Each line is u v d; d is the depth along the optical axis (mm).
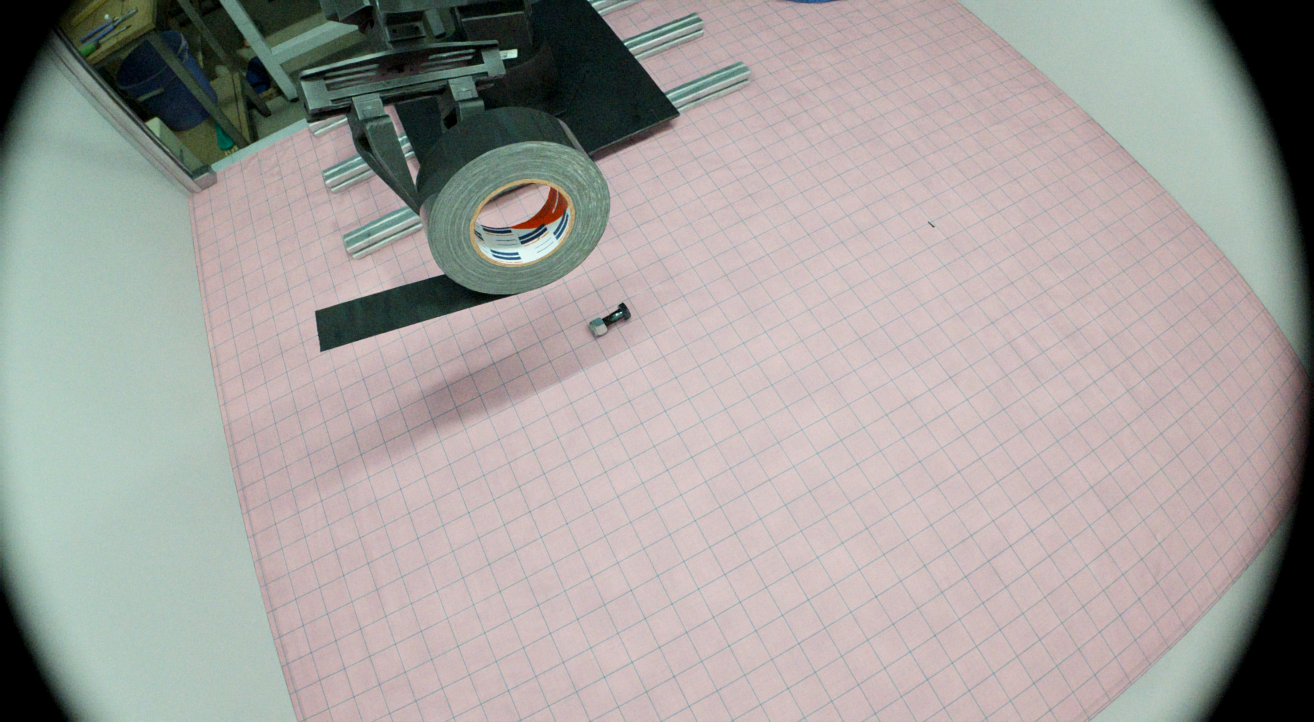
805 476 672
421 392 749
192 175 914
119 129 769
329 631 637
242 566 648
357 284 824
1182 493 625
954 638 590
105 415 538
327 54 2302
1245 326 701
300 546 678
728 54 959
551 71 874
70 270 566
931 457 670
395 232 839
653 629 618
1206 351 692
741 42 969
